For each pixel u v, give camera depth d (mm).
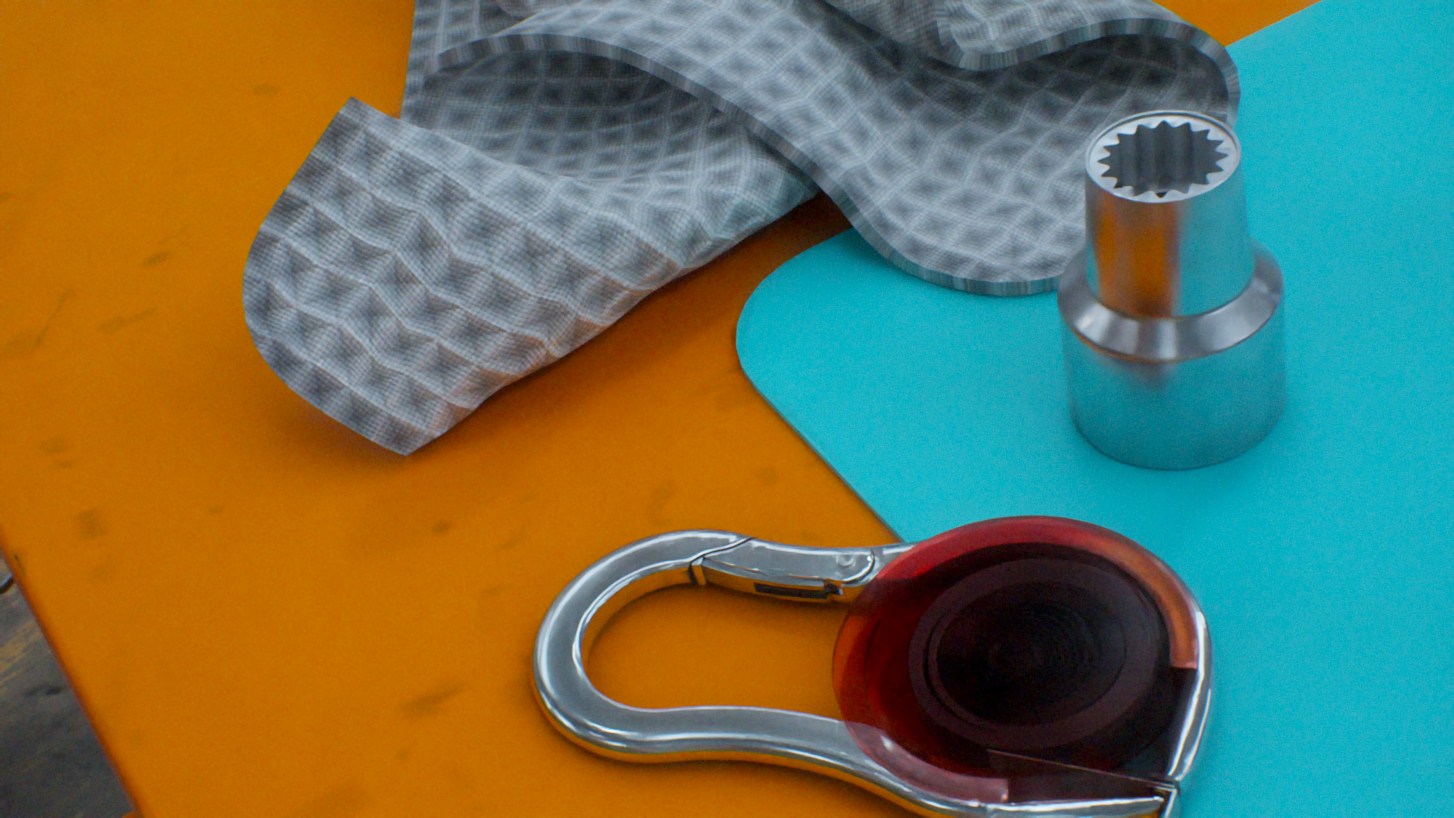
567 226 377
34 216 442
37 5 494
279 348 376
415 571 362
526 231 376
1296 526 340
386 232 377
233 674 352
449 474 376
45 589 371
